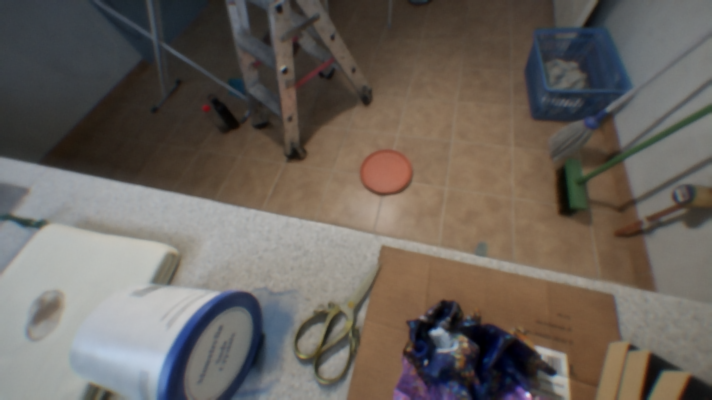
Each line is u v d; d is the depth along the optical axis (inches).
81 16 72.51
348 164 58.92
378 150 58.16
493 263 11.53
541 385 9.21
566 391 9.04
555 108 53.60
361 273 12.08
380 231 50.06
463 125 60.01
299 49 84.14
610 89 51.33
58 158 72.51
